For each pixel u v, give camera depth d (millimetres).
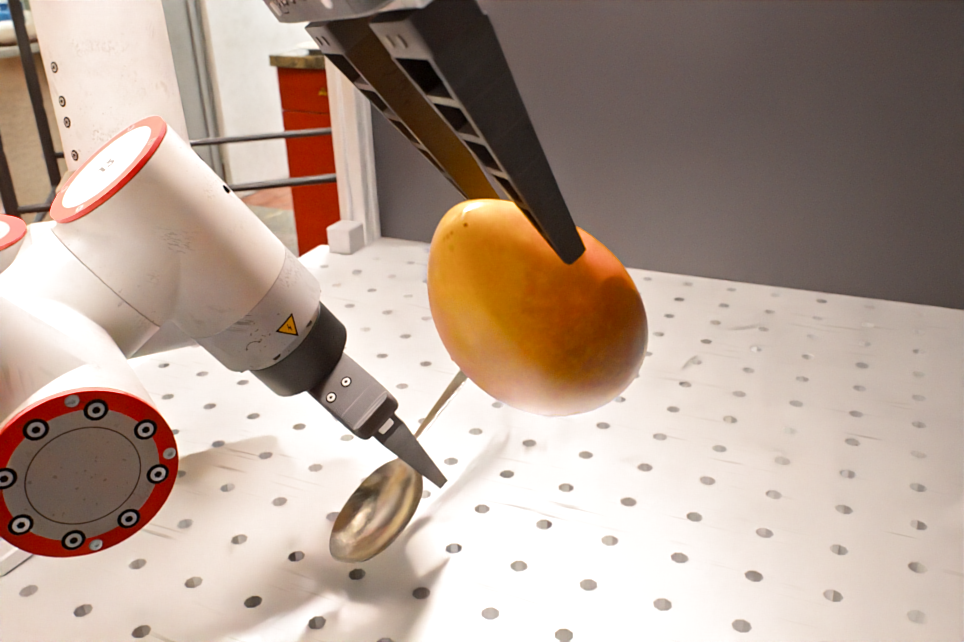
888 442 769
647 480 728
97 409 373
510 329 320
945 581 610
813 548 646
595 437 790
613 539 667
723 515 684
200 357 959
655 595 607
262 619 597
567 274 318
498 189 1190
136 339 492
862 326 979
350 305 1080
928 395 839
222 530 685
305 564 647
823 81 976
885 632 570
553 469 747
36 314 441
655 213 1113
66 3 625
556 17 1068
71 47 632
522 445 782
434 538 669
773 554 641
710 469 740
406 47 248
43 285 461
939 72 927
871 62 949
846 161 998
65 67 637
